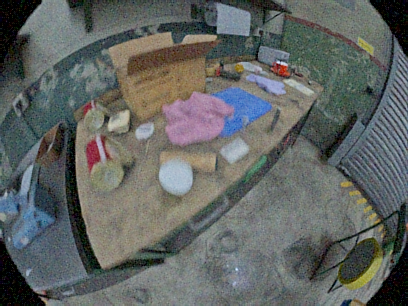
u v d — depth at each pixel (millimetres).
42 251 107
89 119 401
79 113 476
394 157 421
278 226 925
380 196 649
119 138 405
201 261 784
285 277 629
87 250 222
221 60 869
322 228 837
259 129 428
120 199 275
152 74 365
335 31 538
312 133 1474
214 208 865
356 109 815
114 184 296
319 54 879
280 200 1073
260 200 1087
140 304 487
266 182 1197
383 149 576
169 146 380
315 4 468
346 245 634
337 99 983
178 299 569
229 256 805
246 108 500
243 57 975
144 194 287
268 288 594
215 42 351
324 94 1097
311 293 443
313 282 517
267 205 1054
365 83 577
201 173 326
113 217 245
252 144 385
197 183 309
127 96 421
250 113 479
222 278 693
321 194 1062
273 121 394
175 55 341
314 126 1406
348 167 1109
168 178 301
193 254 819
